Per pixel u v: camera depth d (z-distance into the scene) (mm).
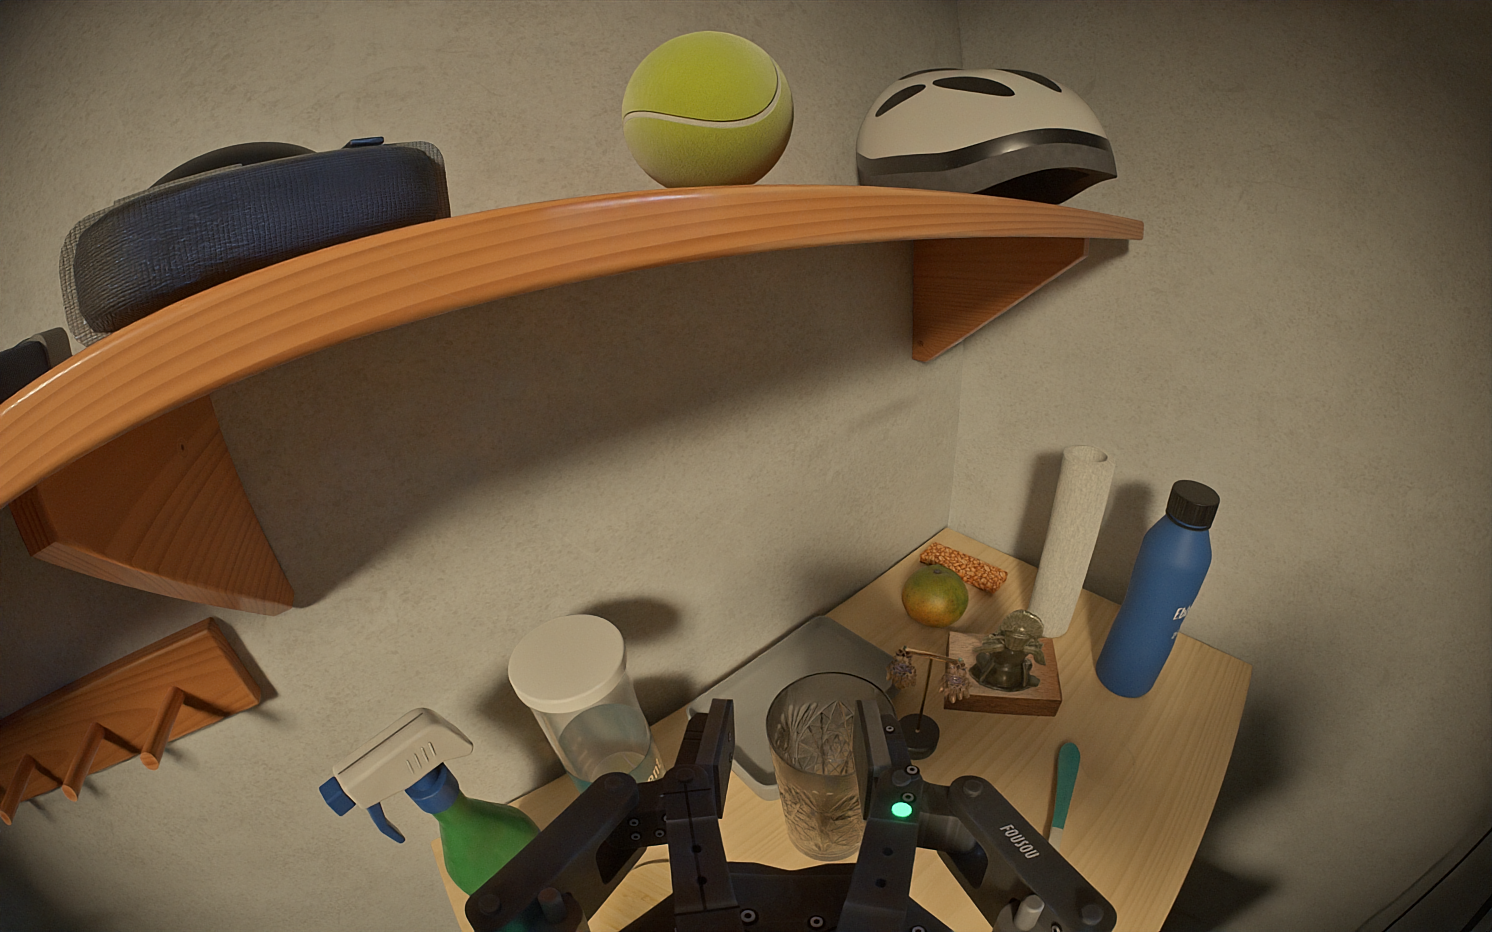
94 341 52
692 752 140
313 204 93
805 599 618
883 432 618
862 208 162
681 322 400
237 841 223
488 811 280
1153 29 333
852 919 72
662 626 481
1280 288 346
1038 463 651
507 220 97
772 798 400
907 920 77
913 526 737
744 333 443
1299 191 293
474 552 341
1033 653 427
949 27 486
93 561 71
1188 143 366
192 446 161
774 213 141
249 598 184
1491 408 167
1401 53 129
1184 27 307
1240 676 425
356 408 262
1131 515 562
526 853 90
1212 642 500
